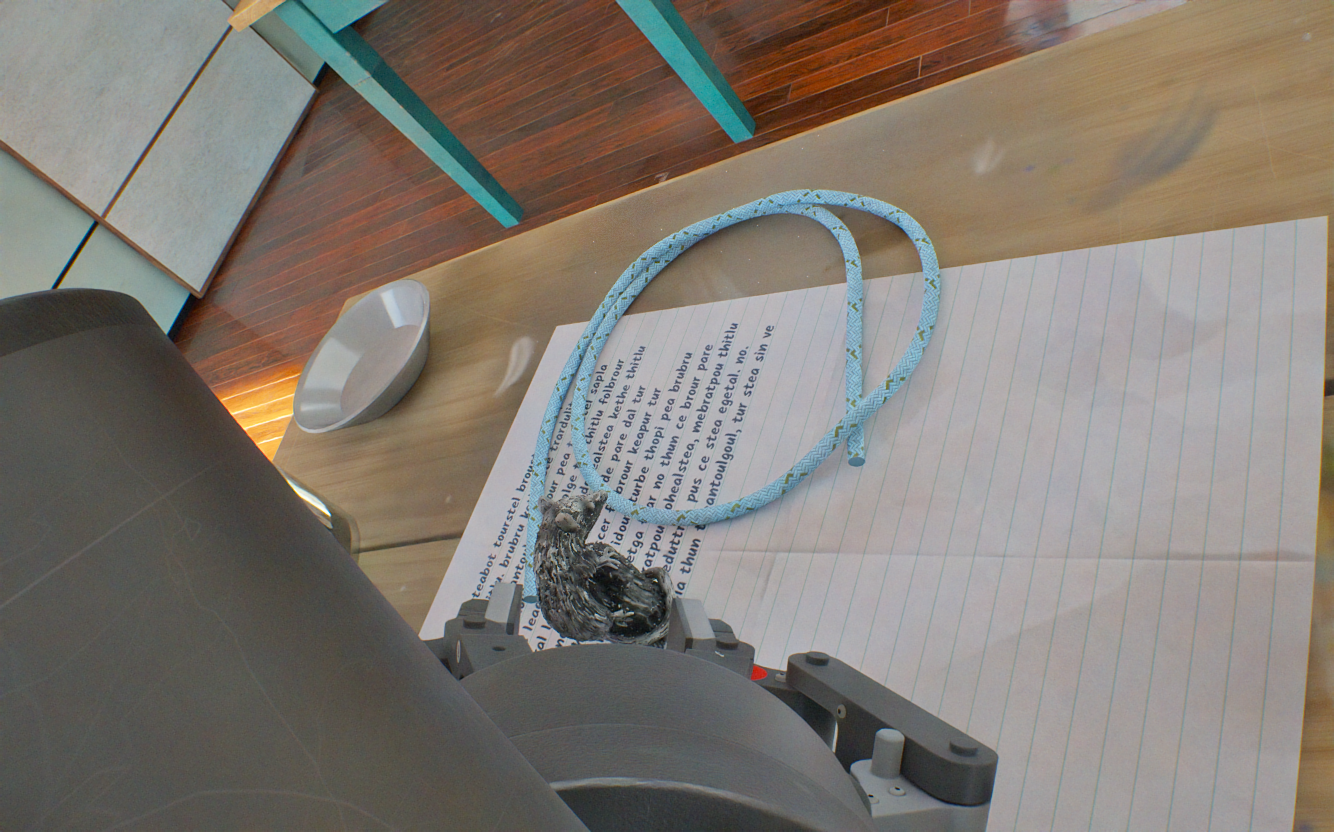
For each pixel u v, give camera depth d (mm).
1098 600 266
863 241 392
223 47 3729
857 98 2053
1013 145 376
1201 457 271
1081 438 294
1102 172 345
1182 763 233
